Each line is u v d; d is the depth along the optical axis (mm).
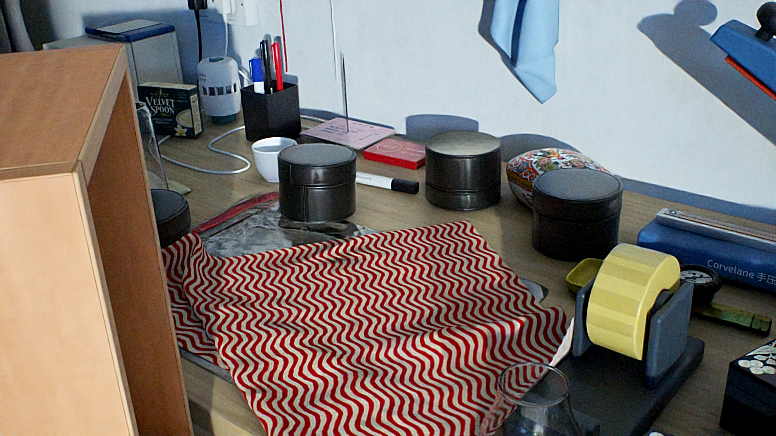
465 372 815
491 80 1312
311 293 966
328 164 1100
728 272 938
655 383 740
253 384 797
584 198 981
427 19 1350
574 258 1009
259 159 1258
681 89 1119
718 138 1111
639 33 1129
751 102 1066
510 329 846
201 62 1522
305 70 1576
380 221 1141
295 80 1604
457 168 1129
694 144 1135
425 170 1188
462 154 1124
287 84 1450
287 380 811
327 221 1126
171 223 981
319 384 800
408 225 1126
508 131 1326
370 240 1085
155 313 713
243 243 1095
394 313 919
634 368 772
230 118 1561
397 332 883
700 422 735
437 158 1139
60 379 429
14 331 413
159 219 972
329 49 1516
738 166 1107
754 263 916
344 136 1418
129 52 1611
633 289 718
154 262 693
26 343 417
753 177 1099
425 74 1393
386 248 1062
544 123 1278
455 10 1309
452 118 1390
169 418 759
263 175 1276
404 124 1464
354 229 1122
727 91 1081
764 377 678
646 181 1202
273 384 803
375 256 1044
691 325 876
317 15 1505
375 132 1430
